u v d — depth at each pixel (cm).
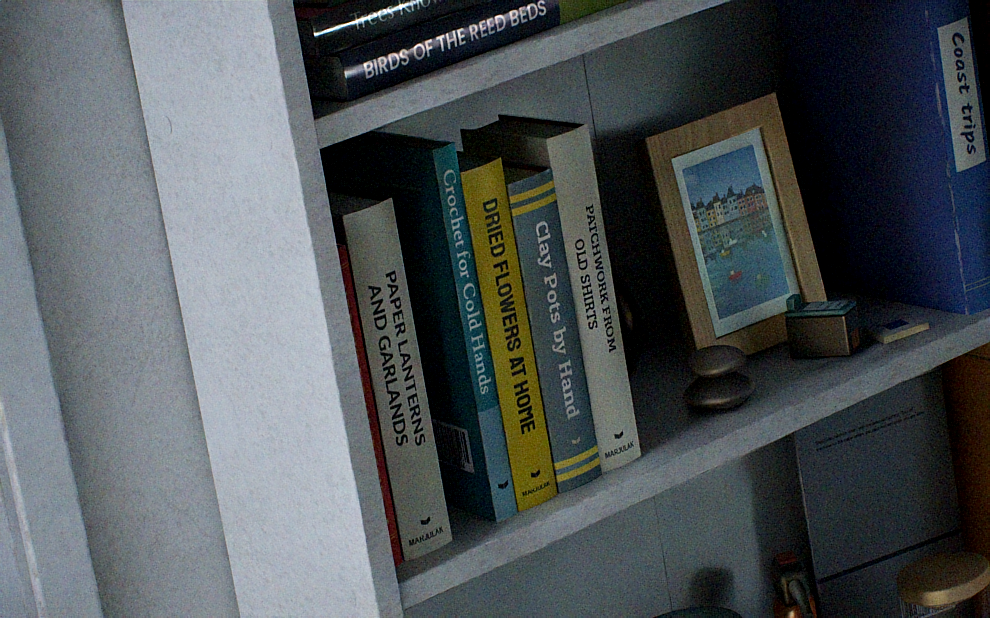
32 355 210.4
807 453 241.5
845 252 239.2
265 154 195.2
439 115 226.1
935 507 246.1
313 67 198.7
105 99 213.3
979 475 246.1
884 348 223.0
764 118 230.4
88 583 214.4
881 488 244.2
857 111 232.6
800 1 236.1
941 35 221.6
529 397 205.9
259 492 212.1
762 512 246.5
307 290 194.4
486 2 200.3
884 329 225.5
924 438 244.8
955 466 249.1
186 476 219.6
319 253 192.3
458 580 200.8
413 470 201.7
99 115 213.2
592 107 233.6
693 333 226.3
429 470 202.5
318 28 193.6
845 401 217.6
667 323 239.5
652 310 238.6
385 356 199.7
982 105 224.7
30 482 211.2
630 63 235.2
